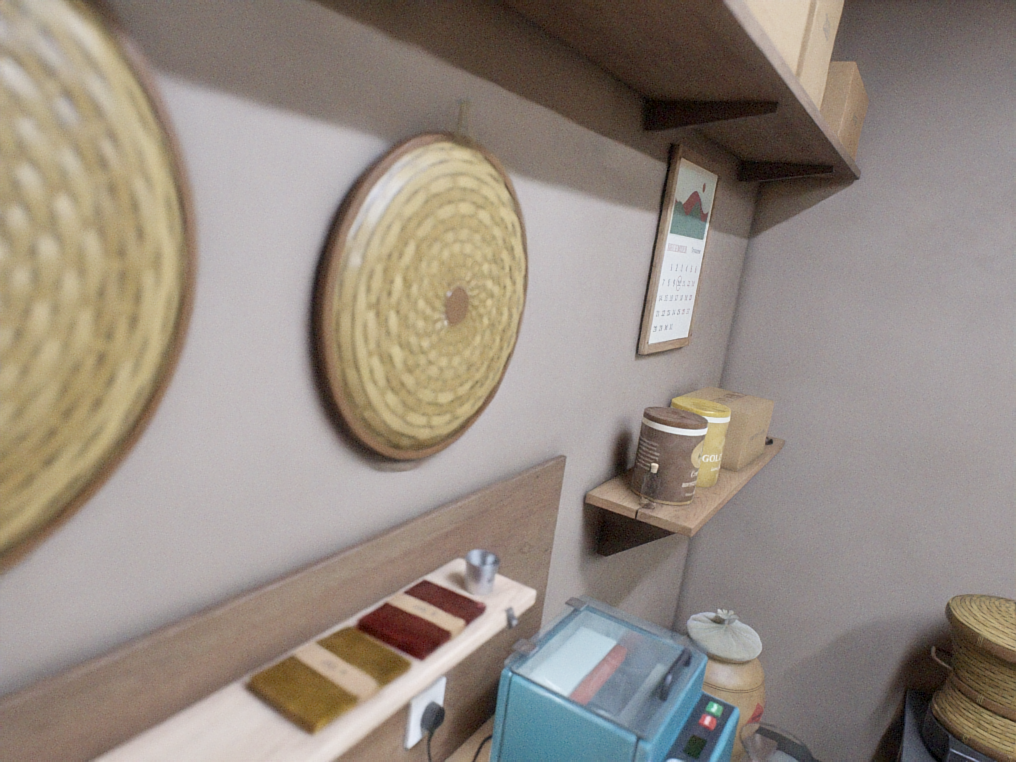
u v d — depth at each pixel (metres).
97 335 0.562
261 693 0.774
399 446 0.958
